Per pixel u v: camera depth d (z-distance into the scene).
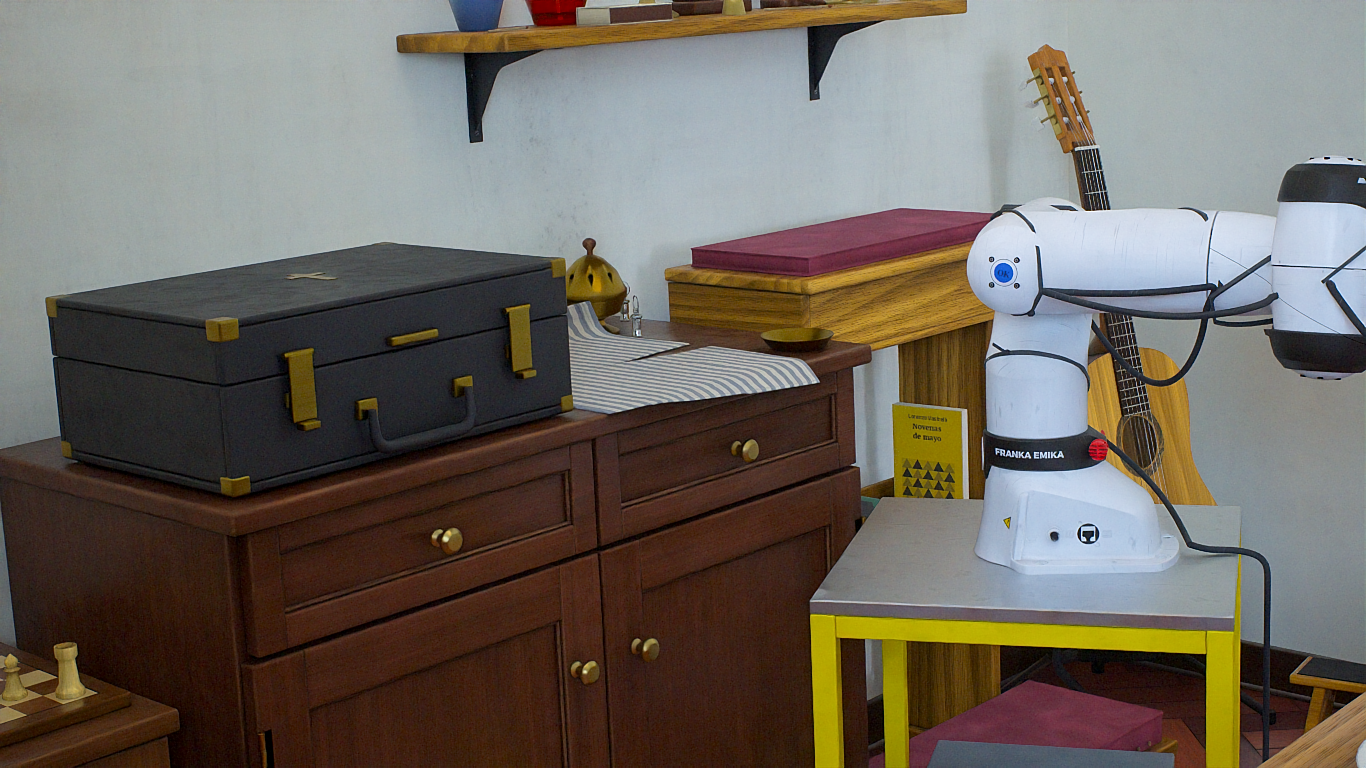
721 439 2.427
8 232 2.211
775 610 2.532
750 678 2.510
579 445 2.245
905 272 2.855
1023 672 3.480
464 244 2.678
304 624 1.998
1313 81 3.354
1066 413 2.263
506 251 2.733
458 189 2.662
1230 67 3.448
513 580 2.196
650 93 2.900
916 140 3.358
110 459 2.085
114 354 2.043
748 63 3.042
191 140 2.364
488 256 2.265
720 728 2.479
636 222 2.905
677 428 2.357
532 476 2.198
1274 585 3.561
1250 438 3.543
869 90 3.256
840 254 2.792
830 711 2.222
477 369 2.150
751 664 2.509
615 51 2.841
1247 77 3.431
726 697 2.481
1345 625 3.484
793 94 3.123
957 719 3.066
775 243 2.886
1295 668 3.549
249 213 2.432
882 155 3.297
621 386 2.381
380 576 2.072
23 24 2.199
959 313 2.993
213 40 2.372
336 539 2.027
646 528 2.336
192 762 2.053
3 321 2.217
